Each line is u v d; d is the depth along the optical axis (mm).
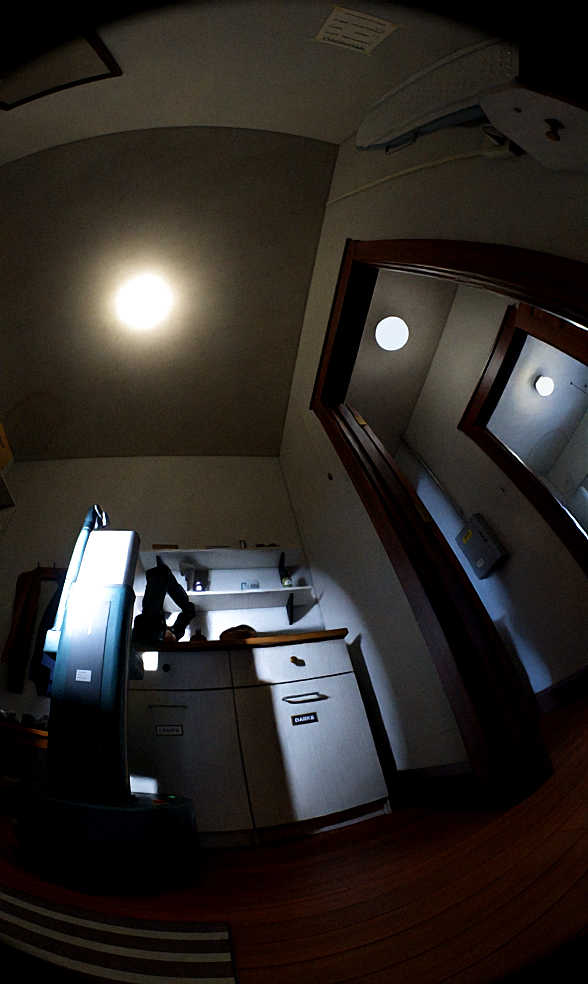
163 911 194
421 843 419
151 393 2364
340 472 1605
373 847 486
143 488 2461
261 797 780
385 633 1151
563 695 1200
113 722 588
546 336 1306
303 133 1016
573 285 325
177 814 475
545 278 383
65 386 2096
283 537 2327
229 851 597
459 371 2239
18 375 1871
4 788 665
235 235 1608
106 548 986
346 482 1534
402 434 3154
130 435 2592
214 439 2817
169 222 1433
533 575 1627
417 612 928
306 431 2177
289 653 1231
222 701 1035
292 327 2203
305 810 758
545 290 395
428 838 435
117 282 1652
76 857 243
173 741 880
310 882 344
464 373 2185
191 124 857
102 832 321
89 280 1569
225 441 2856
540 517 1592
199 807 713
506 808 402
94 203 1148
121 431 2541
